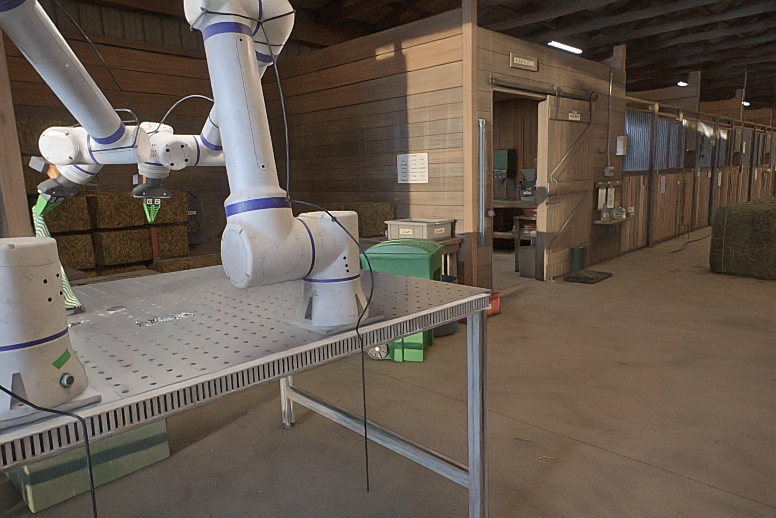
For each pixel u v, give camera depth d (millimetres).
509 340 4088
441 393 3144
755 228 5970
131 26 6231
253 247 1191
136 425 1013
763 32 14063
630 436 2579
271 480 2300
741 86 16546
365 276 2080
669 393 3053
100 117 1303
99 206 5054
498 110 8749
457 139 5082
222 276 2182
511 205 8157
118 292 1930
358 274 1414
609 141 7203
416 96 5362
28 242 898
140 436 2419
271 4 1318
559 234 6270
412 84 5375
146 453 2441
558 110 5979
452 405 2978
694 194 10313
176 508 2130
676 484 2185
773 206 5975
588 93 6531
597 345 3912
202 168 6773
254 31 1329
